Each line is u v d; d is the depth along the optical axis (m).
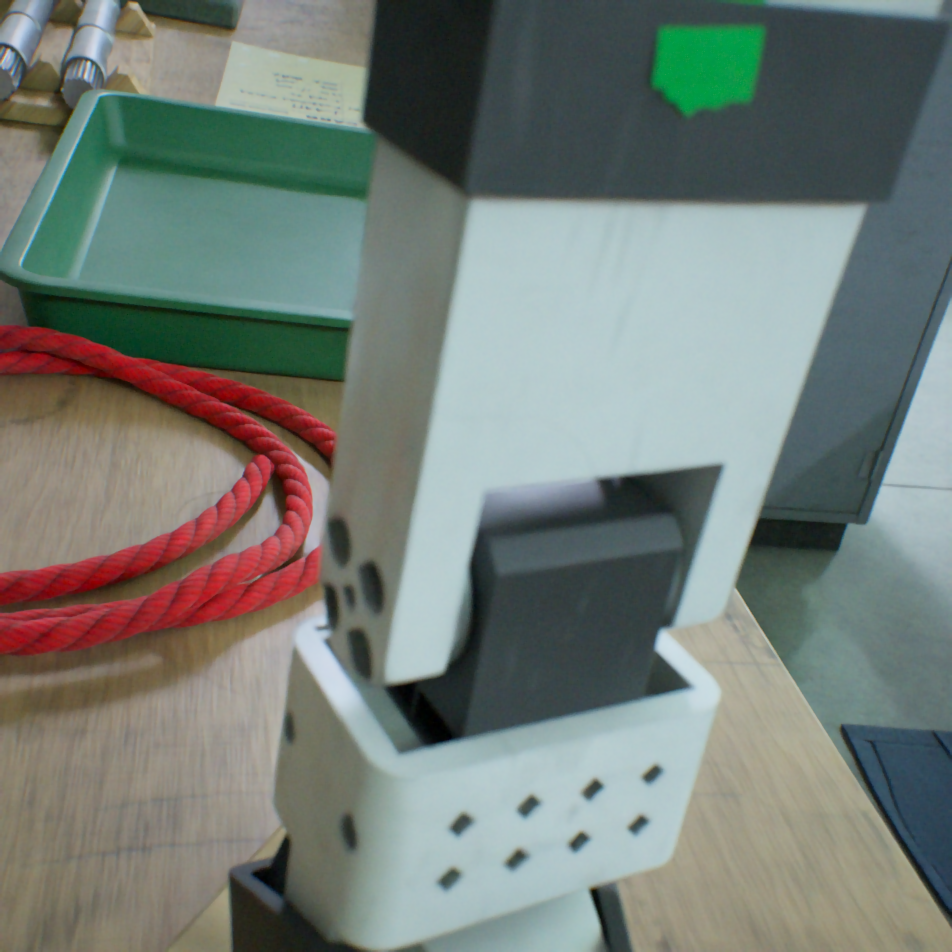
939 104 1.992
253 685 0.356
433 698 0.167
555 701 0.166
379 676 0.153
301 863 0.190
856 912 0.320
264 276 0.625
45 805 0.307
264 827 0.311
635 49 0.122
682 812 0.185
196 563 0.404
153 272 0.605
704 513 0.165
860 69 0.136
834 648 2.124
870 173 0.144
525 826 0.168
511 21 0.114
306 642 0.174
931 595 2.336
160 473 0.450
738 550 0.171
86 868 0.292
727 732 0.374
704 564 0.169
